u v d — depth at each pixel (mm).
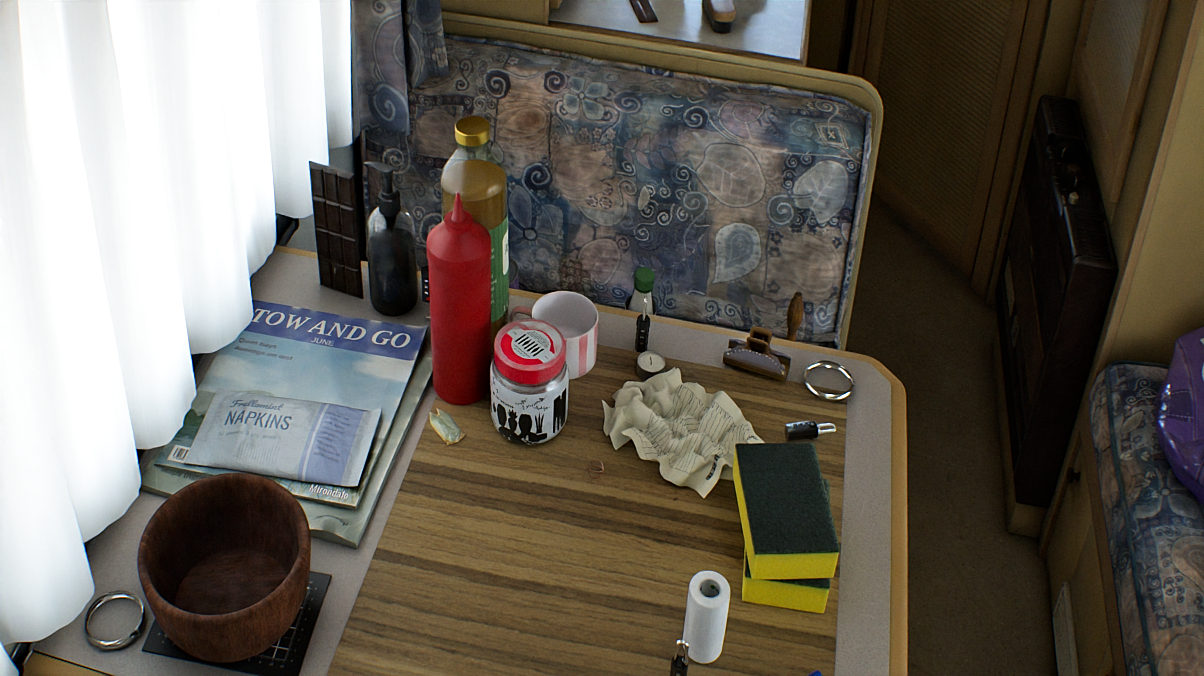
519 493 1443
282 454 1438
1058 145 2381
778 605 1332
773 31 2094
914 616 2271
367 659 1260
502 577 1349
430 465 1470
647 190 2017
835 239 1998
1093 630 1941
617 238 2073
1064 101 2516
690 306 2117
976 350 2856
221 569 1328
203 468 1435
